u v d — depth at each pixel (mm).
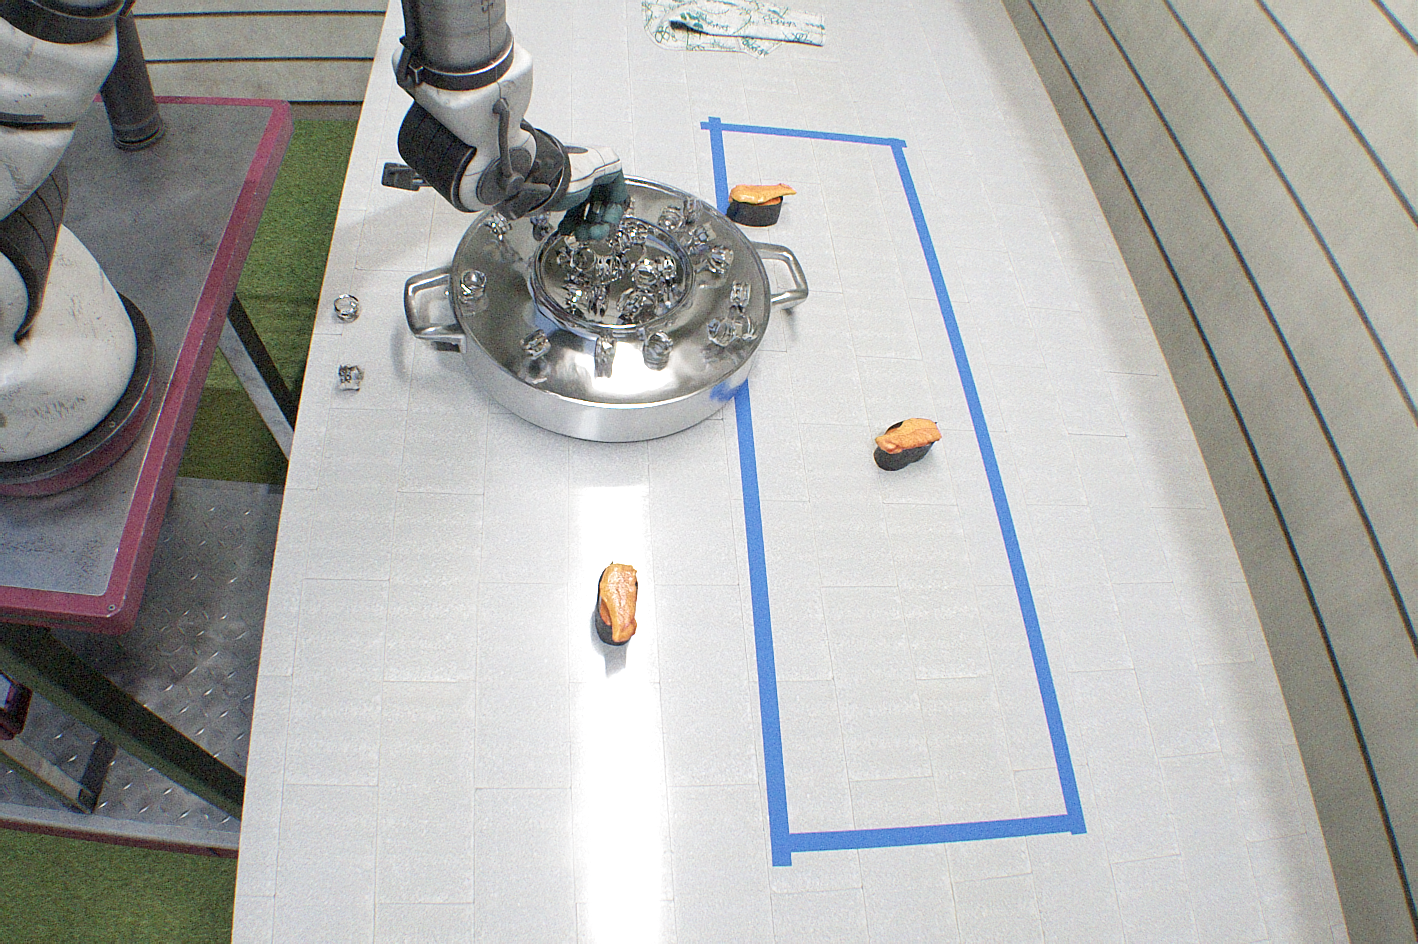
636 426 852
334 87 2026
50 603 585
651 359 858
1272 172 1080
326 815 674
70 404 581
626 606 756
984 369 993
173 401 679
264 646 733
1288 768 800
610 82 1155
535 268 872
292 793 678
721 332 888
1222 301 1179
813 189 1101
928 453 925
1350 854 930
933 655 814
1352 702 945
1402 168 873
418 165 629
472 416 873
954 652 818
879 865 713
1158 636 855
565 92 1133
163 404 677
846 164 1135
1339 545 983
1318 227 999
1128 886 726
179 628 1301
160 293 727
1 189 450
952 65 1292
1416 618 866
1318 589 1007
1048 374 1004
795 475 890
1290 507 1057
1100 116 1429
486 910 657
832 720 771
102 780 1173
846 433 923
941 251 1079
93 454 610
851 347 981
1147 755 790
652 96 1151
